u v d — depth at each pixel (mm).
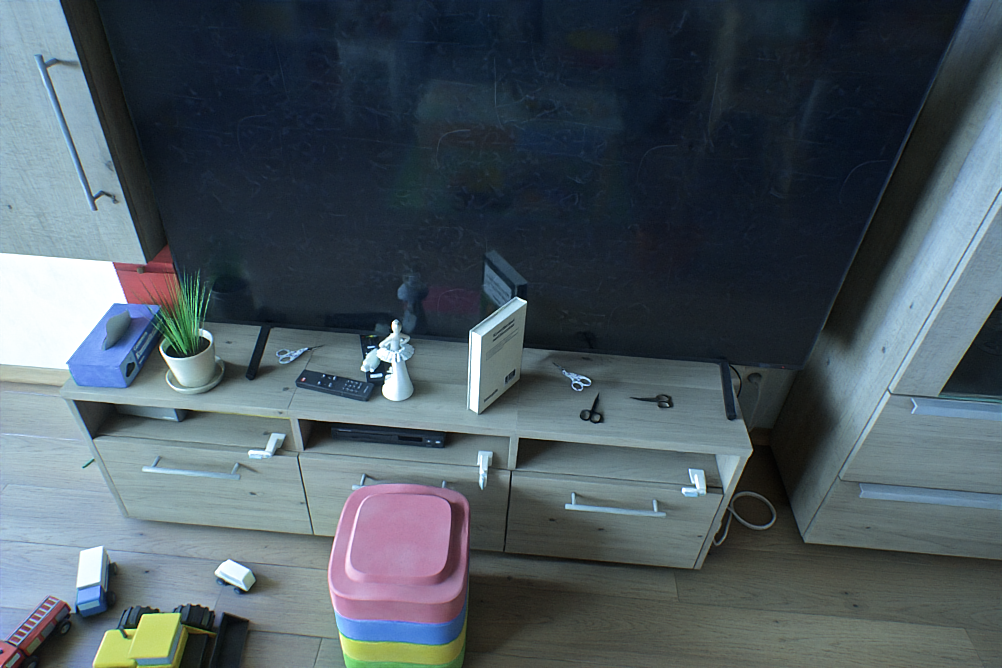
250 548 1735
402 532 1370
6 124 1254
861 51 1103
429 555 1330
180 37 1168
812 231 1313
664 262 1381
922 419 1487
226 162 1311
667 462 1590
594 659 1549
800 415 1877
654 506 1540
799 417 1882
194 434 1589
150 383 1492
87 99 1212
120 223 1373
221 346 1603
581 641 1582
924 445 1537
